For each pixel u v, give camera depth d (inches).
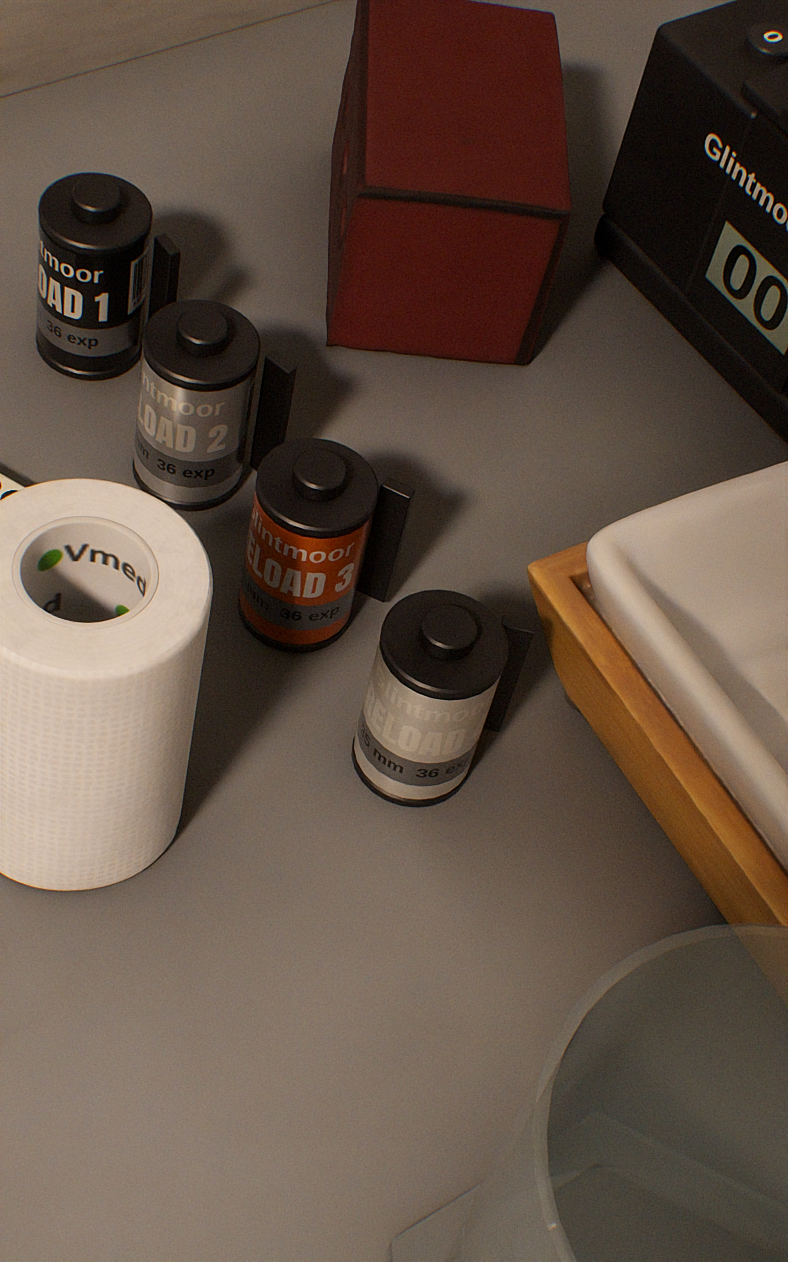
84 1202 13.91
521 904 15.89
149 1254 13.77
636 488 18.77
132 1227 13.86
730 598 16.68
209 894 15.50
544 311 20.01
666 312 20.07
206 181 20.38
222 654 16.88
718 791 15.09
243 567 16.79
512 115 18.57
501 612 17.63
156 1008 14.87
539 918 15.84
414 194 17.72
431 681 14.97
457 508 18.27
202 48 21.64
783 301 18.55
